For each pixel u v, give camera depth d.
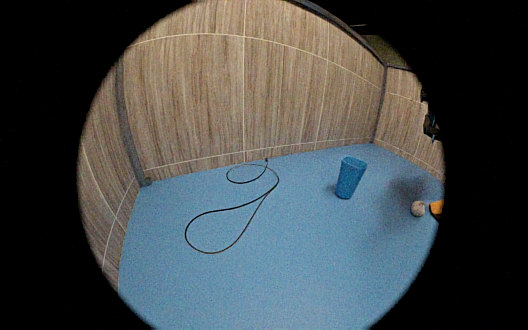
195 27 0.228
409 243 0.196
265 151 0.523
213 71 0.316
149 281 0.147
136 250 0.186
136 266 0.161
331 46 0.407
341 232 0.249
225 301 0.147
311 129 0.574
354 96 0.599
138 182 0.339
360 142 0.833
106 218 0.159
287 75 0.410
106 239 0.141
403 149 0.689
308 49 0.385
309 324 0.120
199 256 0.202
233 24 0.262
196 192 0.346
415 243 0.191
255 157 0.516
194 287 0.158
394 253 0.188
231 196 0.340
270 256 0.211
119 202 0.218
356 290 0.149
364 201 0.330
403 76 0.514
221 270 0.186
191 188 0.360
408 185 0.401
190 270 0.179
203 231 0.246
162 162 0.370
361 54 0.480
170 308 0.123
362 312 0.117
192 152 0.401
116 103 0.218
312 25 0.334
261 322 0.126
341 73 0.494
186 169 0.417
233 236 0.242
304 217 0.286
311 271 0.187
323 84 0.486
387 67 0.590
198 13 0.205
